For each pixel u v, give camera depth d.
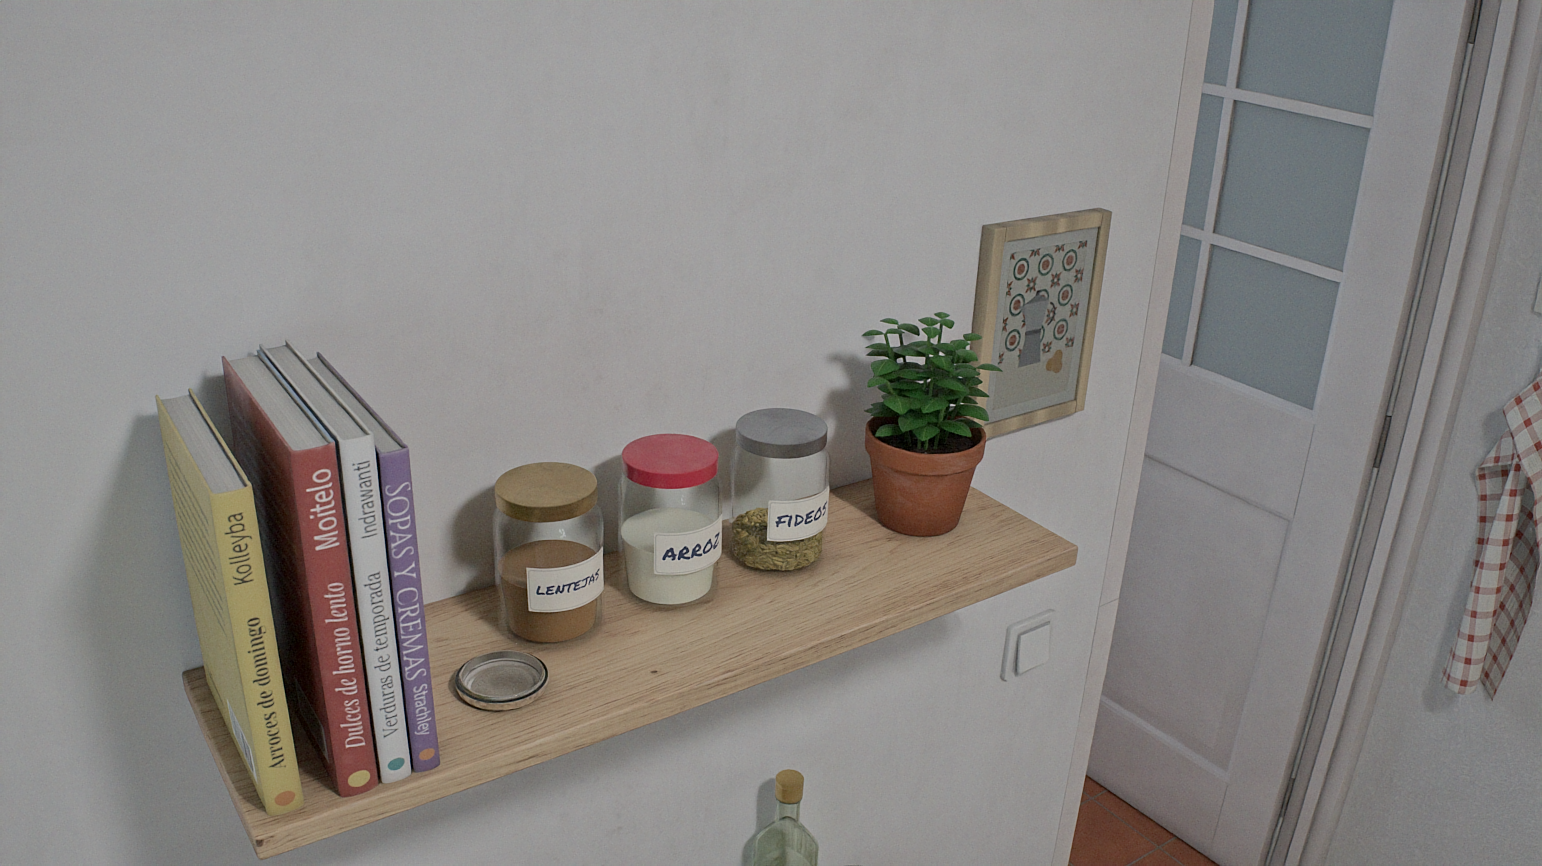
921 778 1.606
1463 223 2.024
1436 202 2.061
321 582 0.786
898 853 1.640
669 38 1.030
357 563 0.799
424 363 1.010
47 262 0.819
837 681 1.442
